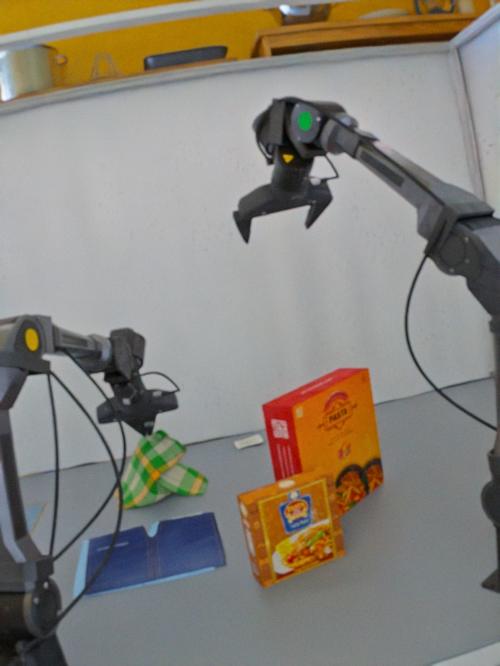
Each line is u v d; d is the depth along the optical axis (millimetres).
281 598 691
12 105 1236
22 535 543
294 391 889
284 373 1418
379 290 1424
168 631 656
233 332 1382
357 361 1434
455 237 560
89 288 1329
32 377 1337
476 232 546
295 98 685
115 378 884
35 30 927
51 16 1939
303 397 844
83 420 1370
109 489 1179
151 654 615
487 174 1375
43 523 1046
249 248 1368
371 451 953
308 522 739
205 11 977
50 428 1353
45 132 1275
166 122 1313
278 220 1366
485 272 543
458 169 1417
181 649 617
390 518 845
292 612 657
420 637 564
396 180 627
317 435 844
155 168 1323
